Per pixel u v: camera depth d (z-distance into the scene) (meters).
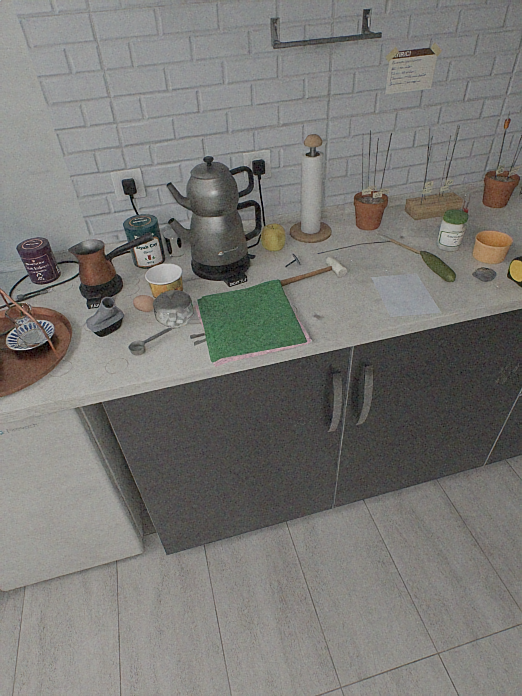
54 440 1.109
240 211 1.436
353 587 1.489
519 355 1.307
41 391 0.972
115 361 1.031
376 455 1.458
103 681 1.330
